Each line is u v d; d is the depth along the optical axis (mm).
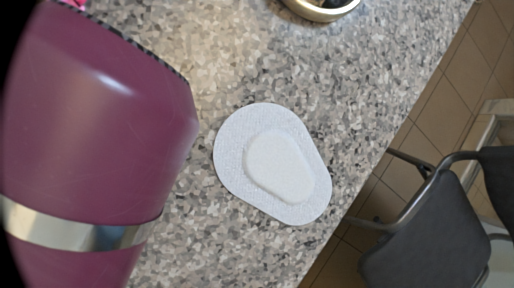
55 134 51
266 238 154
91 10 108
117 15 113
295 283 165
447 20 190
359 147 171
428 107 1312
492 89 1510
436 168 762
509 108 1313
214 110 135
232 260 148
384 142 179
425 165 746
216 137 136
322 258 1172
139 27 117
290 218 157
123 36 63
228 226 145
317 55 153
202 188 137
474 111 1459
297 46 148
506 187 700
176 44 124
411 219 685
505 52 1536
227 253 146
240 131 140
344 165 169
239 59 137
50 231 53
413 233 695
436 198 718
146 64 66
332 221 170
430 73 188
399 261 702
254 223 150
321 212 165
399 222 658
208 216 140
